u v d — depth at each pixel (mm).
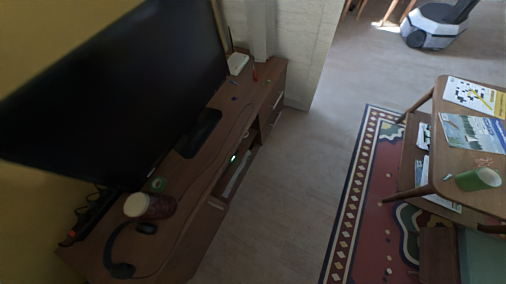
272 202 1183
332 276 977
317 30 954
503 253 694
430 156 819
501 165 764
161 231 661
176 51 592
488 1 2162
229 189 1111
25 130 347
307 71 1204
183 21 574
